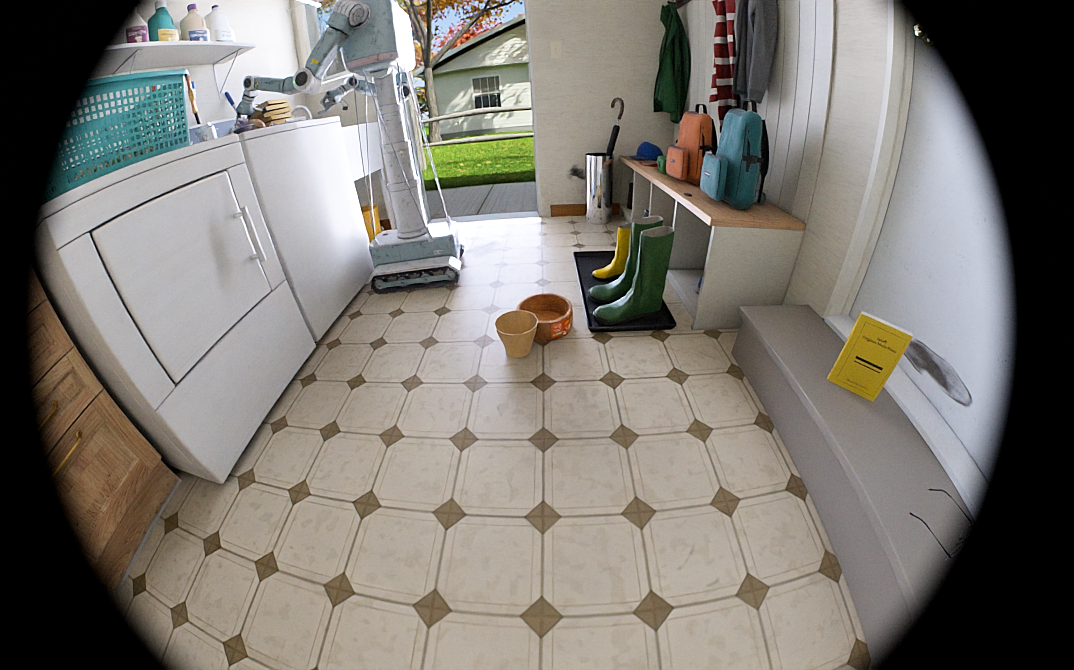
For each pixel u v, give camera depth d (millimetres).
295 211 1167
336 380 1168
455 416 1005
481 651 485
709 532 636
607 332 1294
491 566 635
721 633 450
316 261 1322
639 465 815
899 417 553
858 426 571
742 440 825
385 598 569
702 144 1268
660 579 572
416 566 635
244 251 899
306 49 1798
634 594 555
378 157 2181
